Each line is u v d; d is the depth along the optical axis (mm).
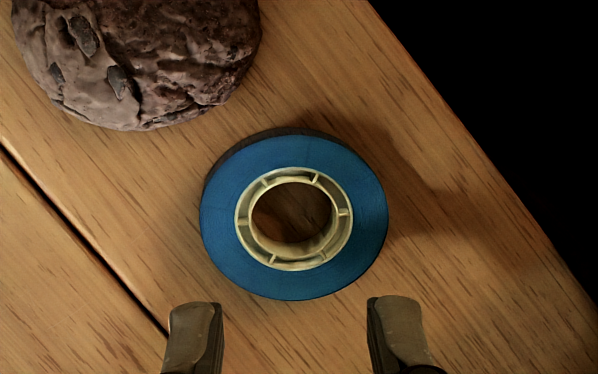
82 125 336
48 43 310
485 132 643
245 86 331
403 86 329
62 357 359
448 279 347
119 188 342
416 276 347
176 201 342
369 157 336
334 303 351
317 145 316
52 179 341
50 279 351
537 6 687
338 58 327
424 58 777
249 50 315
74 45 309
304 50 327
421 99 330
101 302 353
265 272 328
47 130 337
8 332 357
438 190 339
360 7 323
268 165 319
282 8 323
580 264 1294
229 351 357
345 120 333
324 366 358
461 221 342
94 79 311
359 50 327
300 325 353
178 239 346
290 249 336
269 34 326
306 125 334
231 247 326
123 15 303
